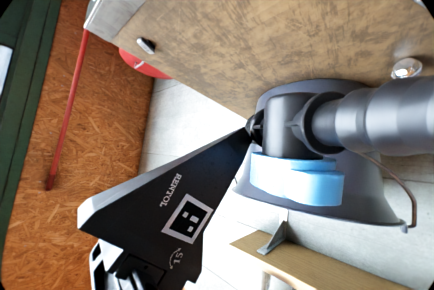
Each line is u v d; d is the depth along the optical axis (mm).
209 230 790
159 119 1249
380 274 427
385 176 446
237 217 708
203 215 81
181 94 1115
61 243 1008
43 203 944
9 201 851
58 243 998
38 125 918
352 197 247
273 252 470
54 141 966
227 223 733
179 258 77
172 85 1207
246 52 251
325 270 416
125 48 279
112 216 59
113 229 60
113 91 1182
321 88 287
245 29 210
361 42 209
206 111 932
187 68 315
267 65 275
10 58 973
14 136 859
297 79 304
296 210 244
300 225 553
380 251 433
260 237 565
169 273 74
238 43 235
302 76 293
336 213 235
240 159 90
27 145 888
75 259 1061
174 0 184
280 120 64
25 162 889
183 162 72
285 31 205
